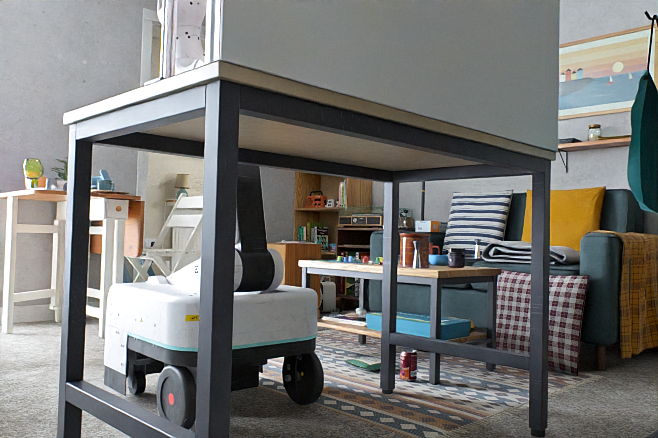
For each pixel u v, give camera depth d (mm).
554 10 1681
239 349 1632
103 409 1134
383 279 2075
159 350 1643
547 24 1649
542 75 1626
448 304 3061
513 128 1508
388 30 1154
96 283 3757
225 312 899
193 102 946
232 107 910
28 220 3482
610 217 3063
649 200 1461
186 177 5394
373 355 2712
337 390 2078
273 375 2275
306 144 1514
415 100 1215
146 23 3988
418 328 2343
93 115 1205
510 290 2658
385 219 2080
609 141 3179
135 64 3947
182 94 972
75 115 1269
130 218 3191
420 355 2740
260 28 929
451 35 1310
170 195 5434
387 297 2059
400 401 1958
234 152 912
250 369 1902
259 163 1647
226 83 902
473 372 2416
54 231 3402
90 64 3740
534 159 1624
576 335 2435
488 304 2474
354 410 1844
